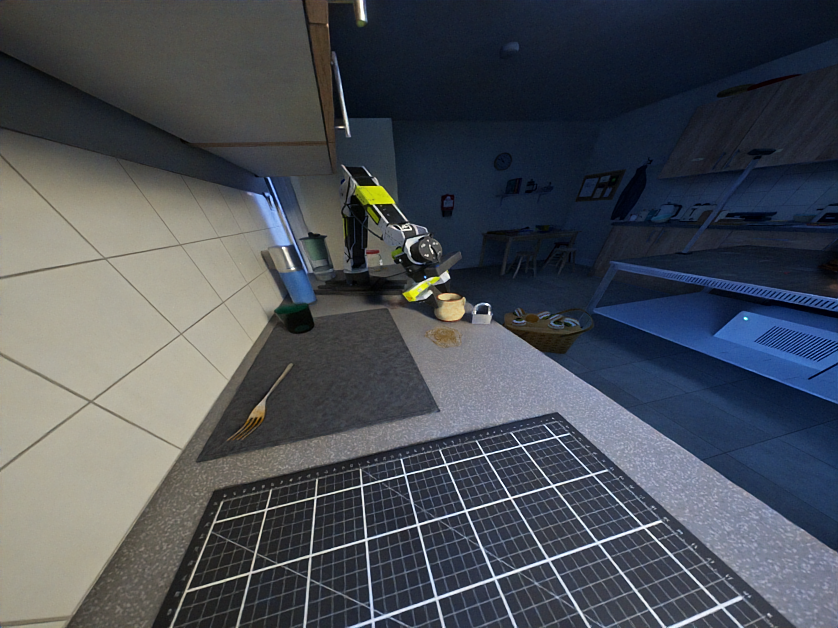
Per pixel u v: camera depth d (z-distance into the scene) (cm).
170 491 25.8
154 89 28.3
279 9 18.6
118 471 22.9
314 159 67.9
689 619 15.9
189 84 27.8
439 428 31.1
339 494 24.3
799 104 167.3
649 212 266.3
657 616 16.1
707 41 158.5
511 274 354.6
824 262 126.3
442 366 43.3
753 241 184.6
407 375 41.0
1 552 15.5
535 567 18.6
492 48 151.5
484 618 16.5
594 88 215.5
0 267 18.6
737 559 18.5
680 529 20.2
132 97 29.7
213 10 18.3
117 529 21.7
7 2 16.6
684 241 222.2
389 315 65.3
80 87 27.0
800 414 108.9
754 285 102.8
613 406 32.7
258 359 48.6
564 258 326.1
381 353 47.9
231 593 18.3
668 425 107.7
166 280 34.5
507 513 22.0
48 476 18.3
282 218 111.7
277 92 30.8
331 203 176.3
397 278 102.1
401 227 50.1
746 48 169.2
